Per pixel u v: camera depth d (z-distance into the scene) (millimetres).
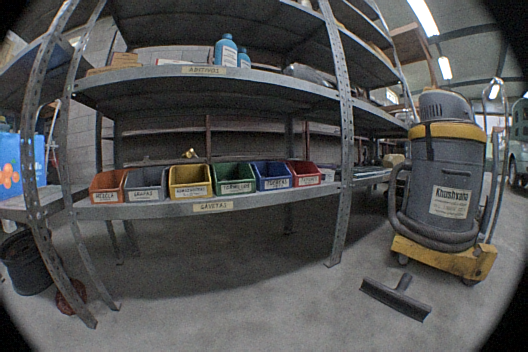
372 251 626
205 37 609
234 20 494
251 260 682
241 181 406
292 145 861
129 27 373
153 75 283
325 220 1080
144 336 226
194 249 754
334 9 601
